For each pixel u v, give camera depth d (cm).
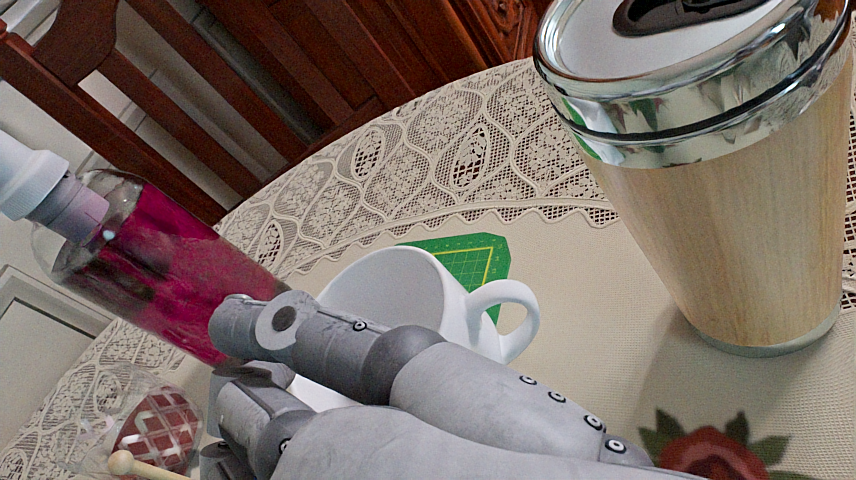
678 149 14.6
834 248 19.6
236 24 113.4
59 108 79.2
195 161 108.5
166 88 104.7
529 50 143.5
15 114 83.4
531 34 147.3
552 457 9.1
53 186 33.8
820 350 23.6
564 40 17.4
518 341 29.5
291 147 92.6
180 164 105.6
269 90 128.7
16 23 84.2
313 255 50.2
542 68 16.2
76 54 76.9
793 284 19.7
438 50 109.2
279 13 109.0
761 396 23.8
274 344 14.1
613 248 32.6
